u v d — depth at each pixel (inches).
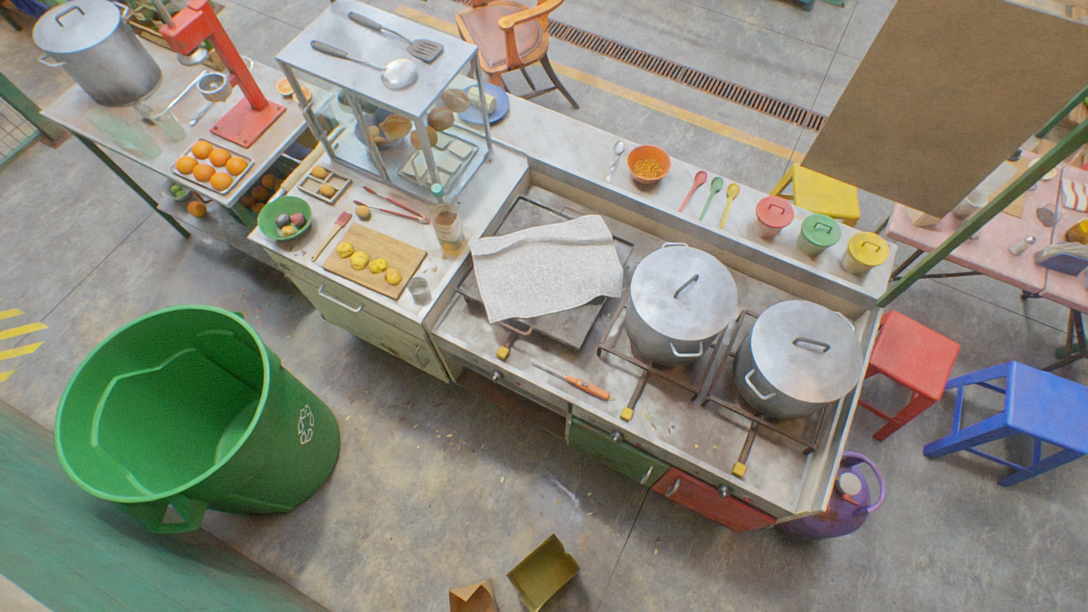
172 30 65.86
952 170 48.44
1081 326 80.91
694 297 58.51
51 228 112.83
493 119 78.52
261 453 69.06
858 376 56.34
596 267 69.43
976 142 45.46
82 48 73.77
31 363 100.15
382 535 88.16
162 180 118.42
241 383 90.86
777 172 121.04
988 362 102.08
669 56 136.59
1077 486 92.54
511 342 68.84
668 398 66.66
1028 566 87.12
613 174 75.25
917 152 48.59
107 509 71.56
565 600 84.41
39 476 69.35
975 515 90.37
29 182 117.84
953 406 98.36
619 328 70.63
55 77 131.38
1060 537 89.03
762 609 84.14
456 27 140.42
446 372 89.32
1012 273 77.52
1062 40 37.16
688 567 86.58
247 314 104.84
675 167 75.89
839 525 75.62
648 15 143.15
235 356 83.48
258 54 135.46
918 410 84.49
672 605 84.26
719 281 59.69
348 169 76.42
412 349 80.21
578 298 68.30
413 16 142.08
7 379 98.80
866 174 52.86
